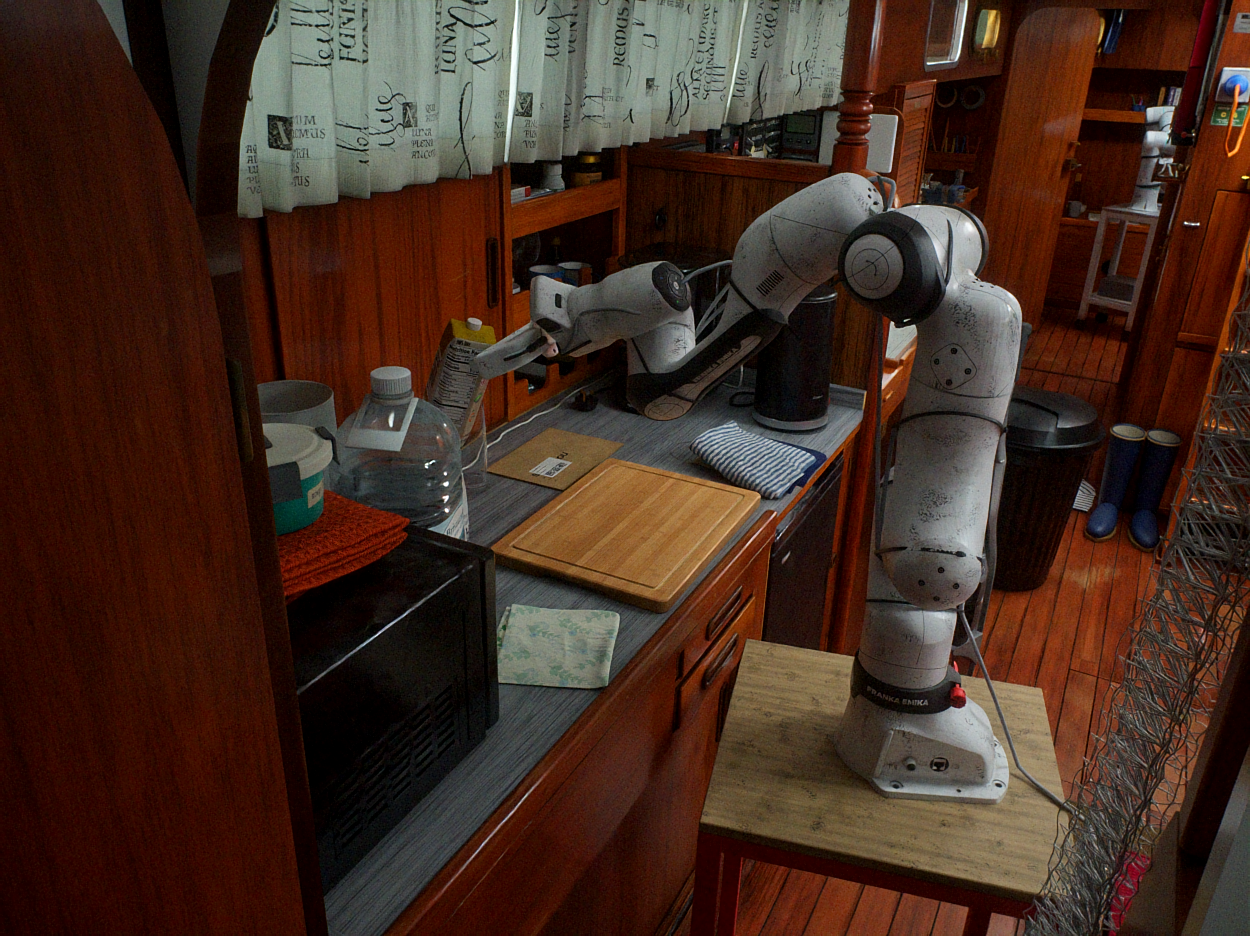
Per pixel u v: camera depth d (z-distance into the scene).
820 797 1.239
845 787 1.256
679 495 1.682
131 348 0.497
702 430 2.009
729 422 1.862
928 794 1.237
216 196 0.562
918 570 1.077
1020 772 1.291
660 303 1.255
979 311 1.036
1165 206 4.719
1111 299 5.814
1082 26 5.150
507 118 1.383
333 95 1.069
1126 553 3.445
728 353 1.241
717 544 1.532
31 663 0.464
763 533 1.626
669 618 1.367
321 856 0.898
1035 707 1.415
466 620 1.028
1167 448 3.454
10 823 0.466
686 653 1.460
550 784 1.094
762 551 1.644
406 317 1.668
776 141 2.940
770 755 1.307
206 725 0.599
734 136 2.631
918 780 1.257
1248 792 0.390
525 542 1.518
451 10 1.215
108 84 0.460
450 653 1.017
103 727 0.516
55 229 0.443
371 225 1.545
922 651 1.197
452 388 1.428
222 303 0.588
